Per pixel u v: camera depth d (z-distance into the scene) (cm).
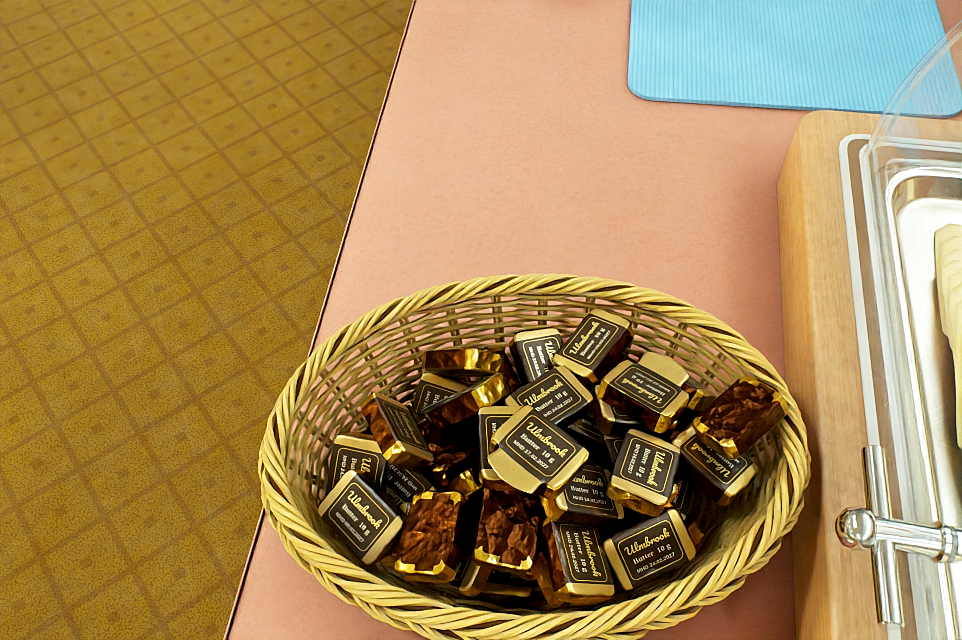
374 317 43.7
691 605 35.7
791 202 53.0
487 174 59.7
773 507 37.4
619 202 57.9
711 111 62.9
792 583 42.6
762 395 39.5
